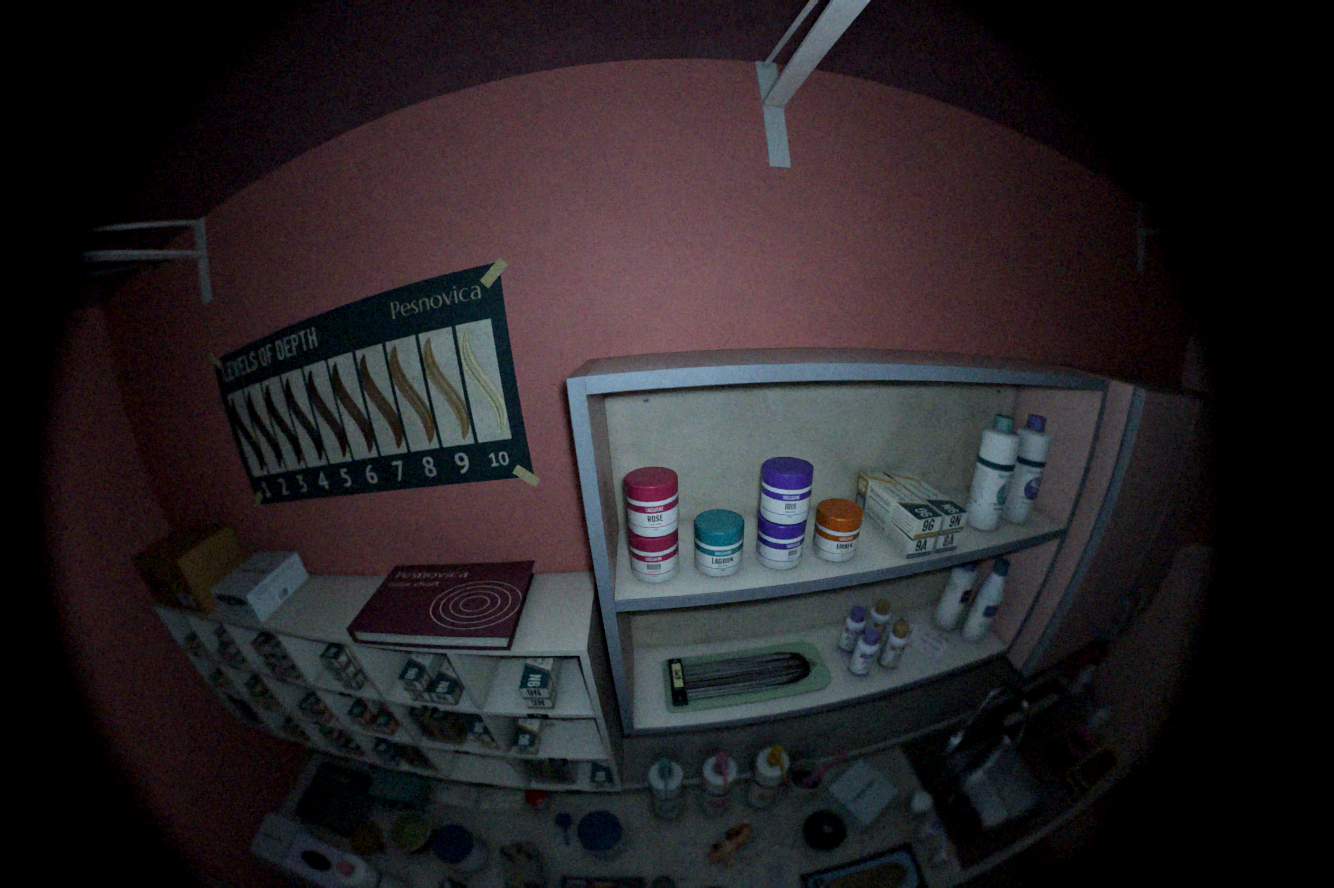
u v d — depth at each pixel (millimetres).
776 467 413
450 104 341
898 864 559
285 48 249
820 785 768
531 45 310
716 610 650
